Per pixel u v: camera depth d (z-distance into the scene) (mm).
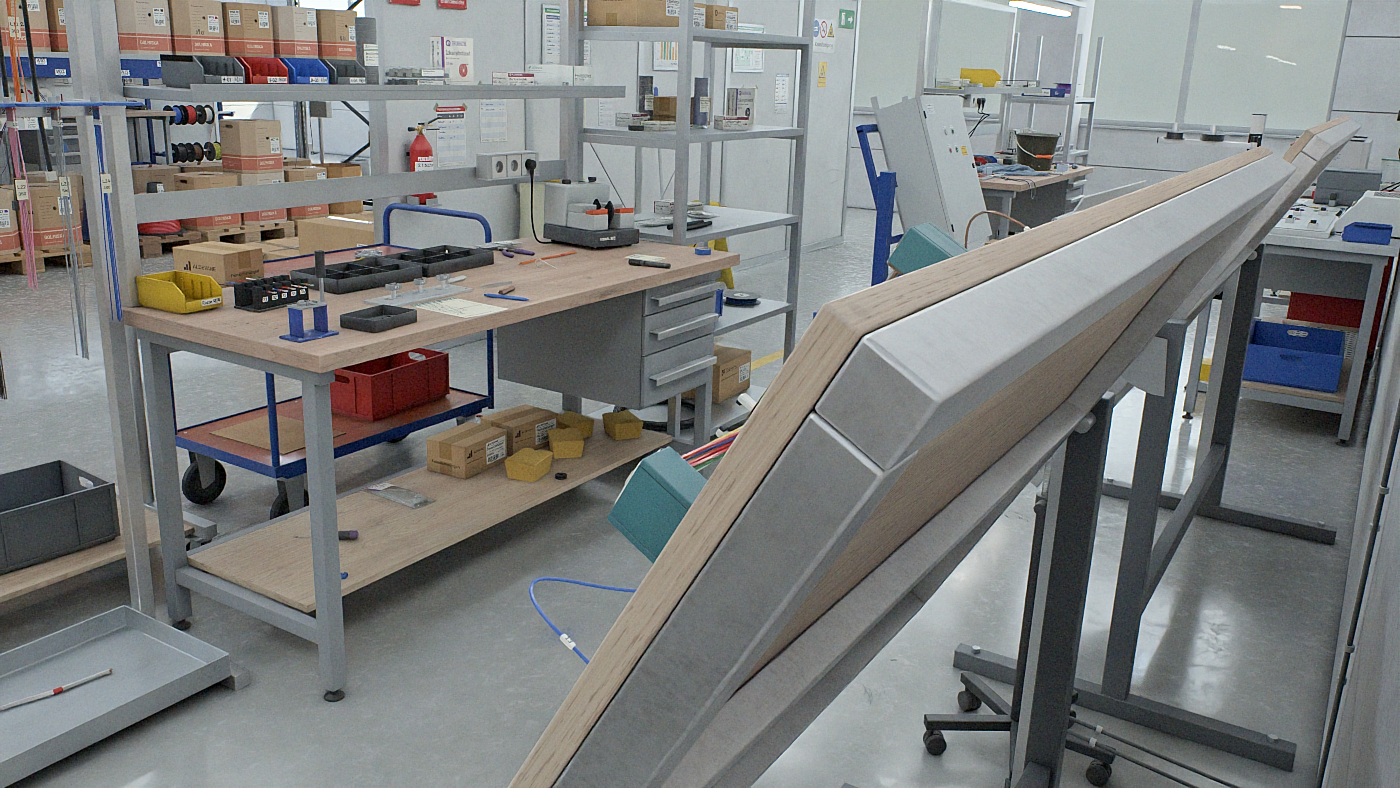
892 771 2498
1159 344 2492
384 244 4357
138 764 2430
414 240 5649
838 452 447
